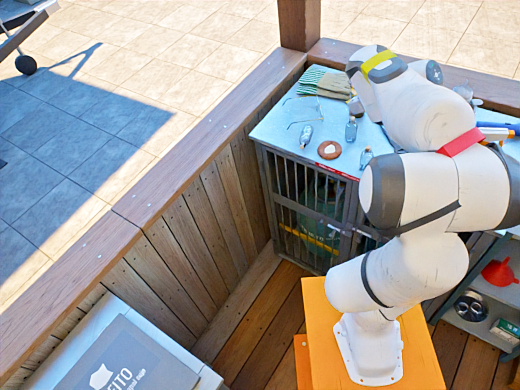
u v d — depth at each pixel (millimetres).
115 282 1153
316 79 1452
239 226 1757
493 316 1639
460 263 480
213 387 897
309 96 1443
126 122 3064
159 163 1289
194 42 3729
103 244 1105
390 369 910
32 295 1028
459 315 1636
